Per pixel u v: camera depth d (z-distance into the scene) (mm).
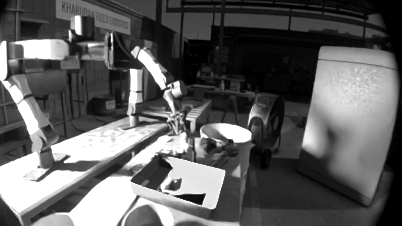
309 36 6493
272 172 2043
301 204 1544
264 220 1370
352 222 1300
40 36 2444
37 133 596
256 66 9366
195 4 7374
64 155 739
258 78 9492
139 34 5142
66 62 2664
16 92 569
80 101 3177
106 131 1056
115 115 3693
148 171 722
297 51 8737
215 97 5121
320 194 1675
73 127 2908
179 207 559
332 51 1676
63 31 2822
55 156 723
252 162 2240
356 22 4666
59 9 2668
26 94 586
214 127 1527
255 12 5378
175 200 554
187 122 3572
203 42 9724
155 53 5379
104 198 586
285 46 8837
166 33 6969
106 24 3798
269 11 5271
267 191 1716
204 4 7287
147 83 5112
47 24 2519
